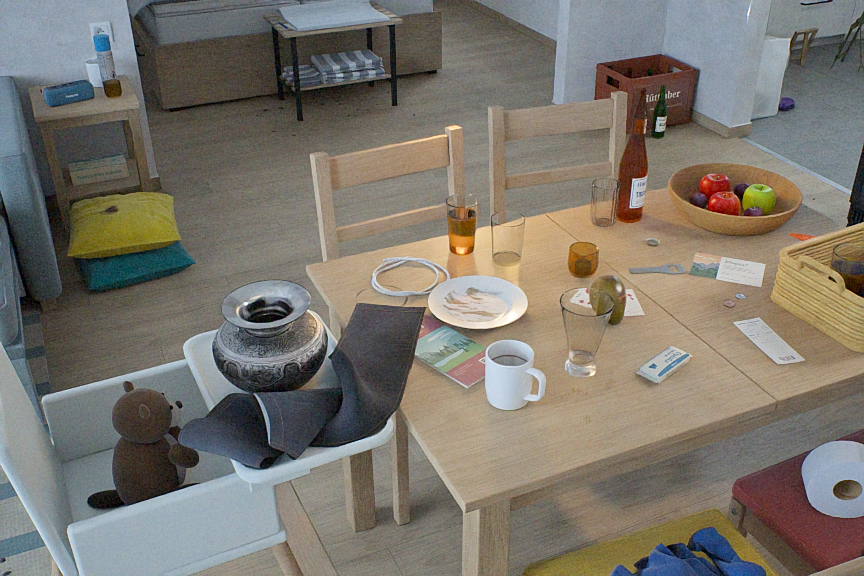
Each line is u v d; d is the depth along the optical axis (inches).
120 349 119.92
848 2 228.69
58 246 144.52
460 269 77.89
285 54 200.37
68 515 60.61
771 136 181.56
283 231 148.28
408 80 213.13
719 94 180.41
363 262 79.07
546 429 59.81
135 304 129.46
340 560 88.82
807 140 179.62
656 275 76.75
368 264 78.77
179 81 193.73
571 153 175.01
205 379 65.46
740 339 68.52
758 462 100.28
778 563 88.04
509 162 171.56
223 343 61.56
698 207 81.66
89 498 63.14
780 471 72.31
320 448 59.03
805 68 218.31
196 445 57.26
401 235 146.74
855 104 196.83
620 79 180.18
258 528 59.92
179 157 174.94
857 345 66.82
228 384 64.98
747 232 81.70
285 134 184.66
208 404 62.32
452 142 94.16
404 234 147.03
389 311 72.04
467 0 272.05
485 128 186.57
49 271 124.20
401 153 92.58
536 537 91.16
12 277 107.97
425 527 92.44
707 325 70.19
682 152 174.98
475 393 63.15
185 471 63.22
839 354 66.76
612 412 61.26
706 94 183.93
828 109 194.34
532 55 229.04
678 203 83.78
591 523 92.72
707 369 65.32
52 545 53.92
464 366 65.47
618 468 61.66
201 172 168.78
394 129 186.52
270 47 198.27
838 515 67.94
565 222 85.26
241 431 59.49
